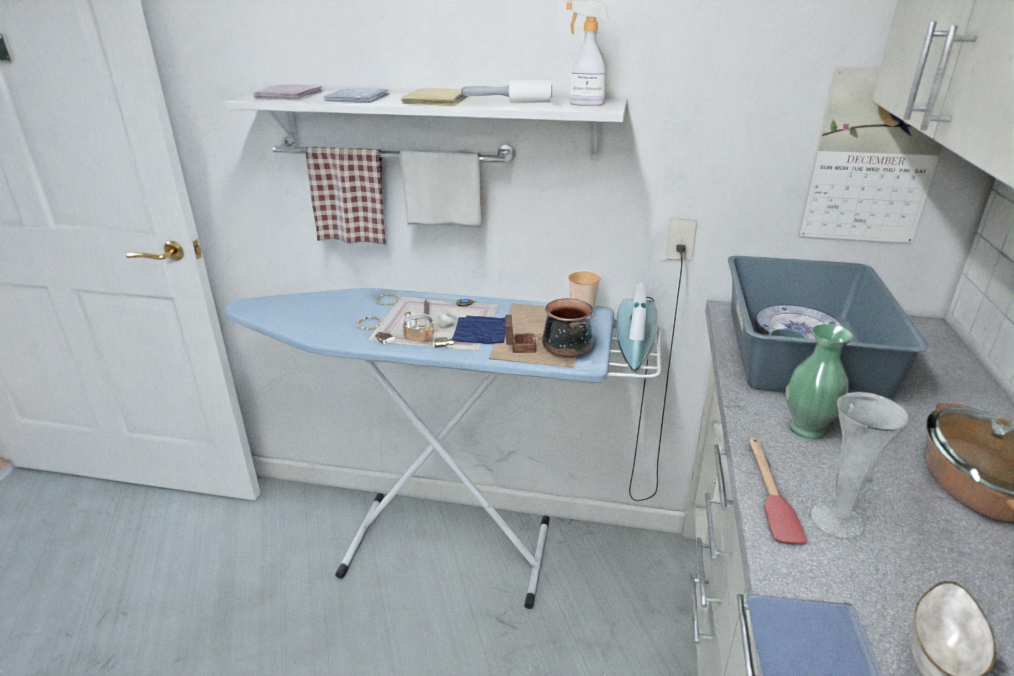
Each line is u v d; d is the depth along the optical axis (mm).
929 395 1459
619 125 1718
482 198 1884
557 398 2163
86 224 2024
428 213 1828
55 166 1937
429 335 1748
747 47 1576
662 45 1609
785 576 1028
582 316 1702
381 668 1879
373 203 1863
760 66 1590
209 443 2376
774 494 1173
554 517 2392
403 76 1764
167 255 1956
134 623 2013
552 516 2397
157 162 1861
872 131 1607
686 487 2235
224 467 2408
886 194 1669
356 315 1878
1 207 2046
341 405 2356
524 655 1913
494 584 2134
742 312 1487
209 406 2276
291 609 2054
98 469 2551
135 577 2166
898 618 961
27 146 1931
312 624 2007
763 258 1761
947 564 1047
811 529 1114
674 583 2133
